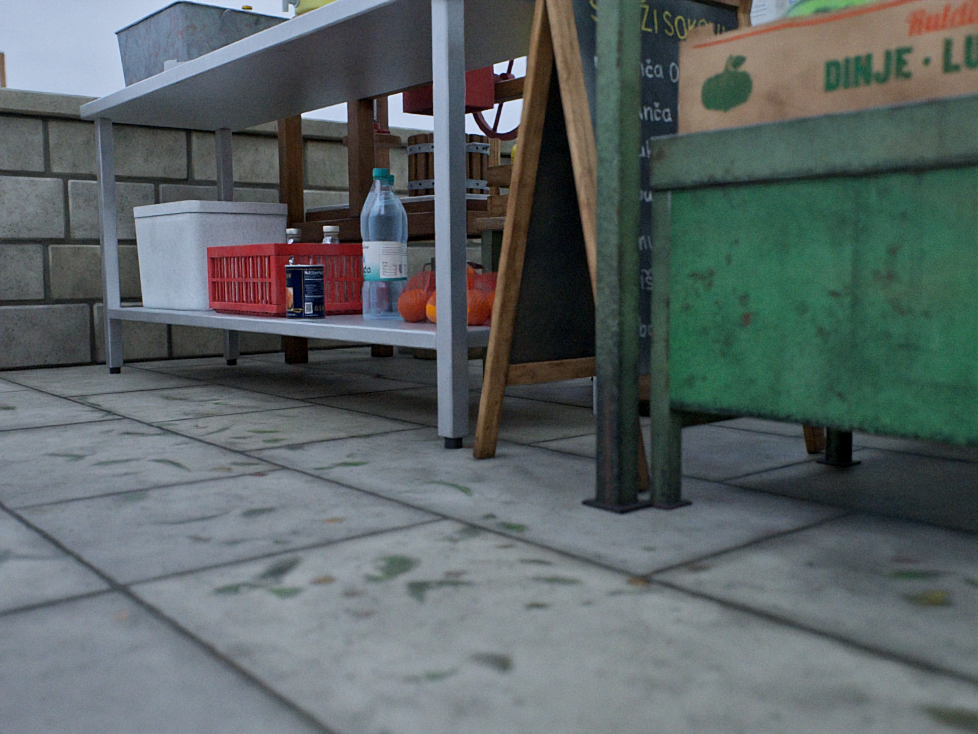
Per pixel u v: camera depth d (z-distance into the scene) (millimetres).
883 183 1023
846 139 1045
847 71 1047
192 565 1050
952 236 972
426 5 1713
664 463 1277
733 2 1668
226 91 2519
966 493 1346
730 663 778
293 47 2027
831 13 1059
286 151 3214
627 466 1271
